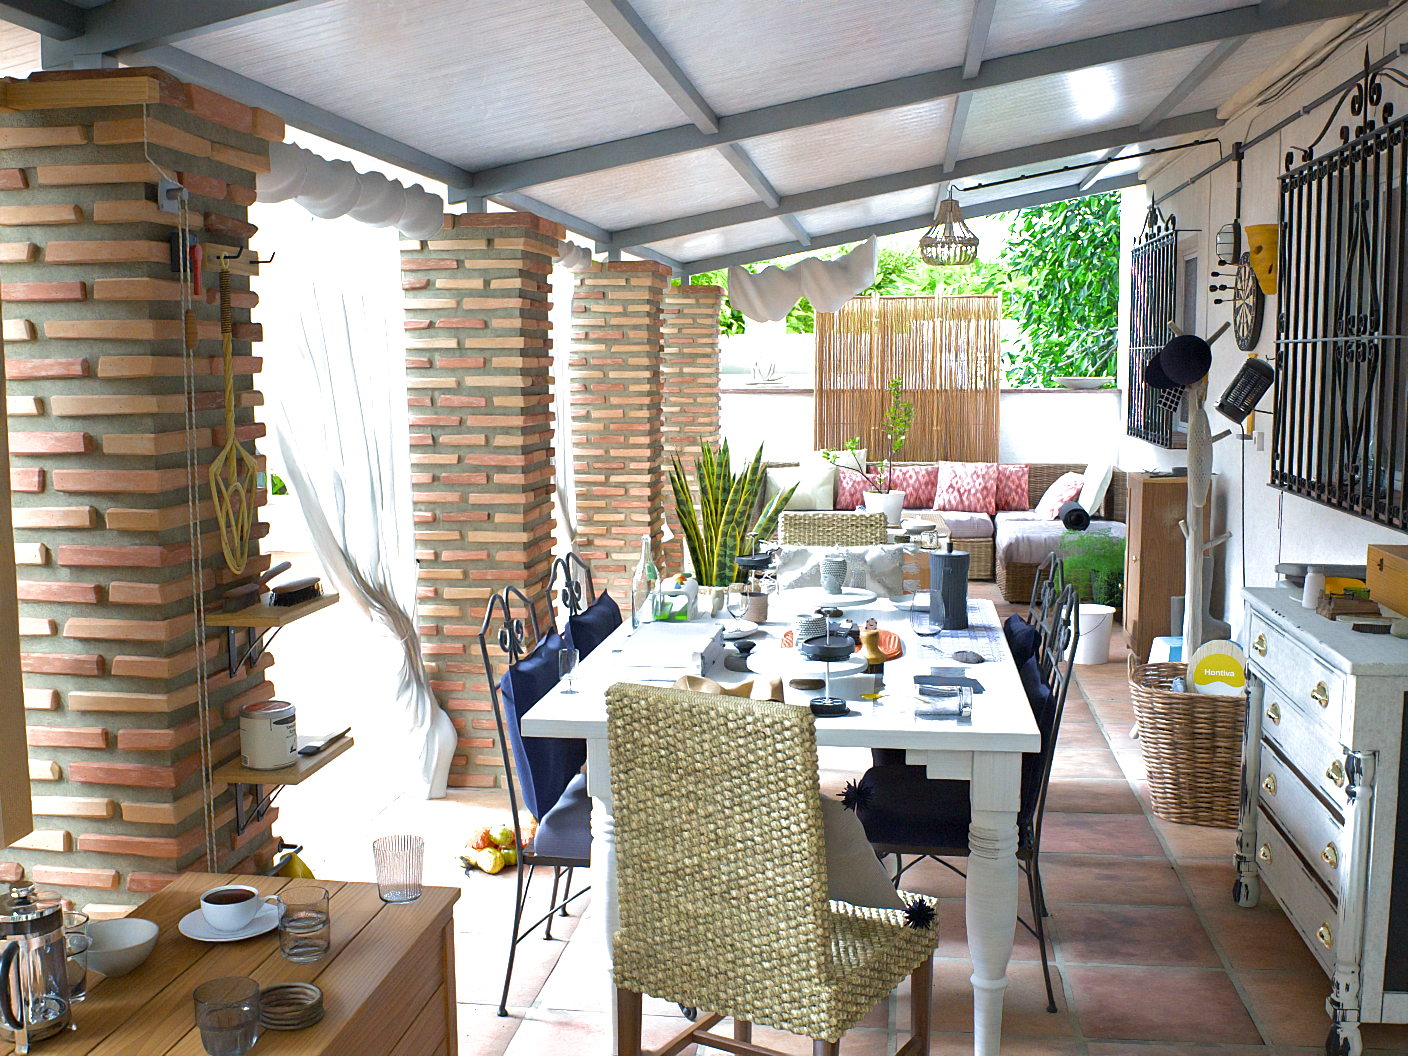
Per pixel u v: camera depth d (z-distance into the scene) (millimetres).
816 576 5159
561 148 4923
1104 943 3719
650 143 4951
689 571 9673
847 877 2516
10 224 2490
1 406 2422
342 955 2200
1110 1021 3272
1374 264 4340
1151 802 4789
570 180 5613
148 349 2489
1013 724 2917
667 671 3331
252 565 2864
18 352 2523
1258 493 6378
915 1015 2795
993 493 10167
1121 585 7965
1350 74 5042
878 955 2528
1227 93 6555
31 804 2519
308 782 5183
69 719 2593
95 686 2578
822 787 5117
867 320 10616
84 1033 1928
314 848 4474
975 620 4085
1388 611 3509
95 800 2590
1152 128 6949
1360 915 2989
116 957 2067
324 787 5120
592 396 7398
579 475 7456
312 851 4446
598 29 3490
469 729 5101
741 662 3420
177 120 2498
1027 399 10593
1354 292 5308
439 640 5078
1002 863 2940
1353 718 2938
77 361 2496
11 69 2876
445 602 5058
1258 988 3430
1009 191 9185
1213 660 4946
